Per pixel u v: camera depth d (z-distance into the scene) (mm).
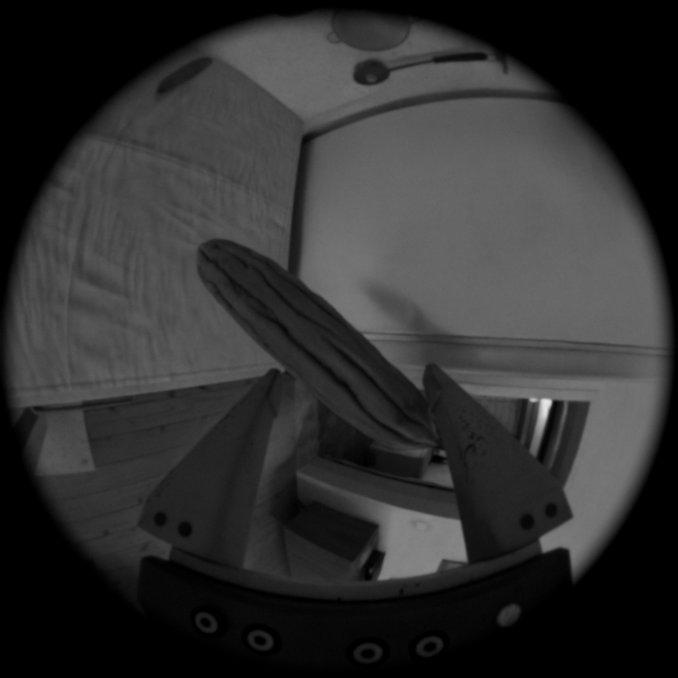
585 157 161
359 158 438
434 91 309
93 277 171
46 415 379
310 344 88
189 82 170
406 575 1291
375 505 1448
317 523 1460
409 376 1341
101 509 514
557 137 187
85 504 444
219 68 200
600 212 179
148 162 192
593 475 649
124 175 169
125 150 151
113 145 130
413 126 359
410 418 85
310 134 532
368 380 85
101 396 189
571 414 937
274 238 443
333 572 1163
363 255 446
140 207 208
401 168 389
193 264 302
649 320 138
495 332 324
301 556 1321
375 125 407
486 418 68
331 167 479
